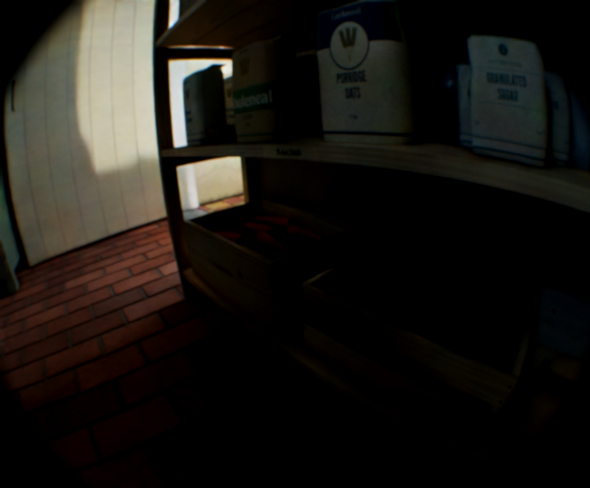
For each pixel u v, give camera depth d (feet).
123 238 5.274
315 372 1.654
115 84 4.550
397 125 1.065
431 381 1.411
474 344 1.344
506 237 1.557
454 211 1.832
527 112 0.671
